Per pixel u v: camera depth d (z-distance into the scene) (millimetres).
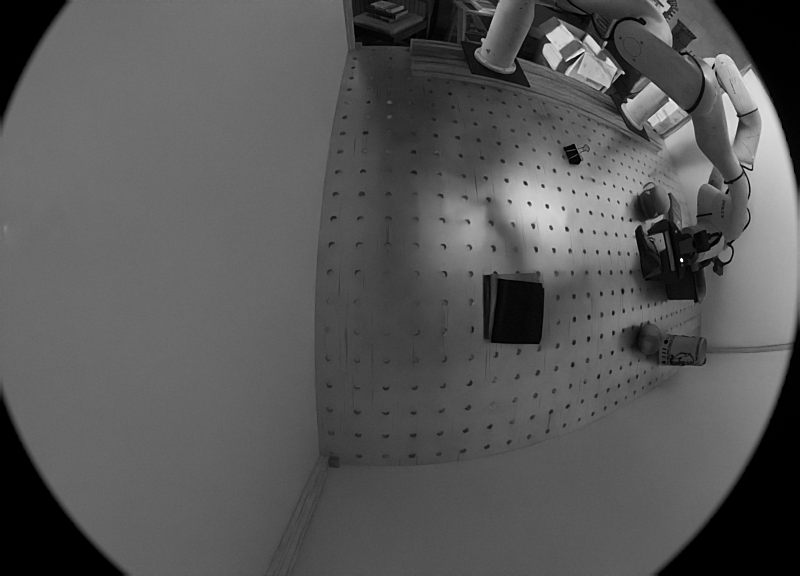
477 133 493
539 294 416
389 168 467
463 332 412
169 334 95
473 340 410
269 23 147
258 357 202
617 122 508
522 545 119
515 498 219
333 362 397
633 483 124
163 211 92
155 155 79
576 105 512
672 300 432
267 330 227
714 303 350
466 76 514
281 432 224
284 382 257
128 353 63
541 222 457
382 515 220
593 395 384
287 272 289
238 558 60
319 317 411
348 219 445
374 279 426
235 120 148
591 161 501
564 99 506
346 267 429
